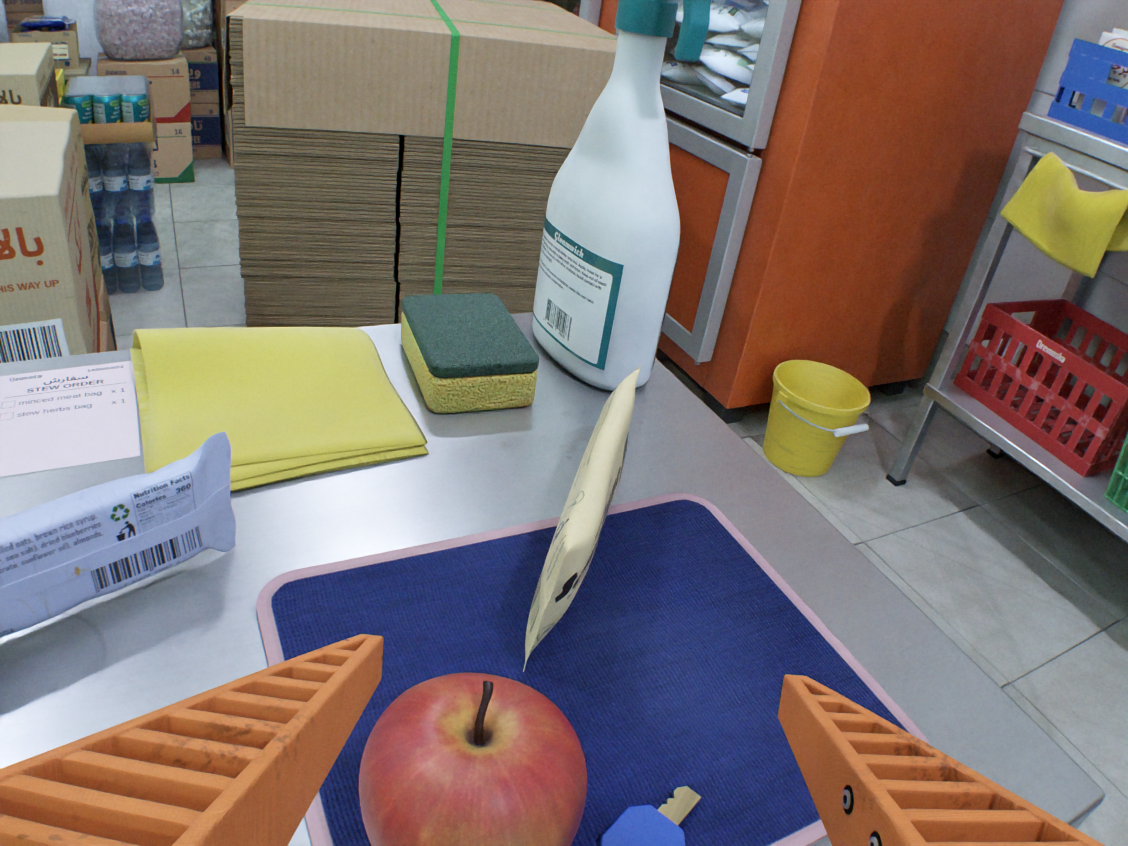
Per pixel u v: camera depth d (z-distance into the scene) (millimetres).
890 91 1540
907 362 2085
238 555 334
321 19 1127
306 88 1145
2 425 380
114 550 282
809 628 341
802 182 1571
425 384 449
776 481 439
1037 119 1344
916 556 1588
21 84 1360
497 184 1298
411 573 337
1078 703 1288
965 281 2038
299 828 237
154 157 2783
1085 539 1721
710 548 378
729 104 1806
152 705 265
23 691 259
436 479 399
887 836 93
